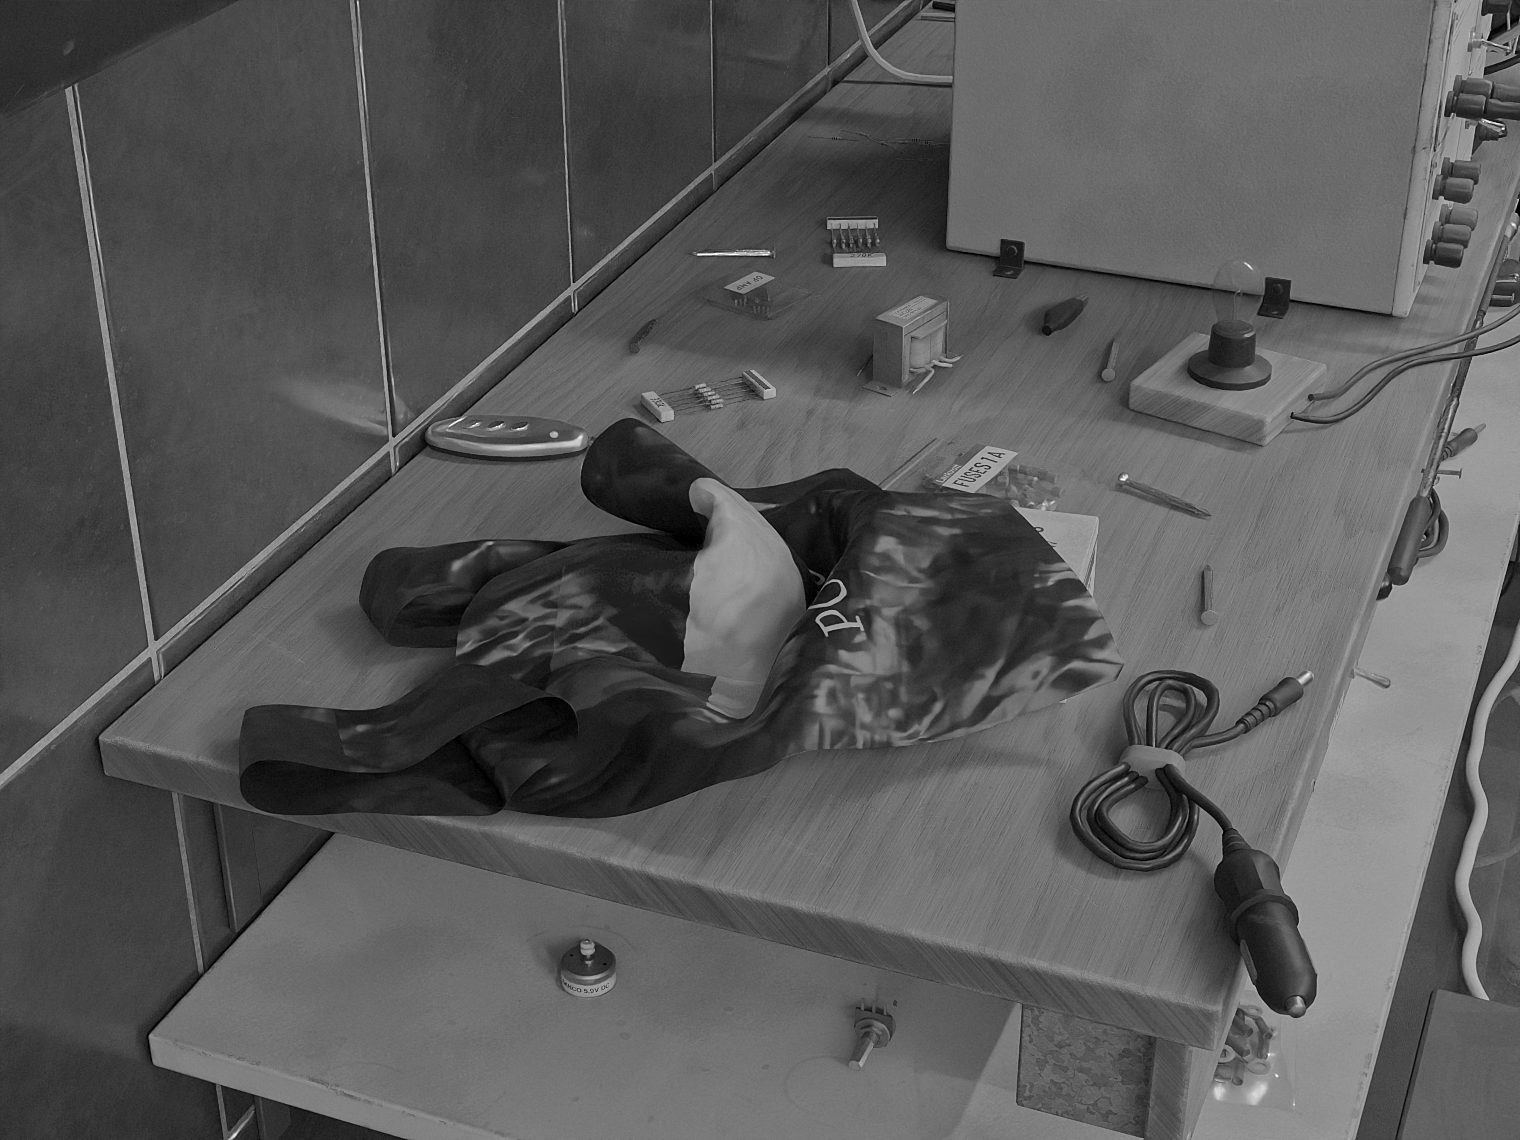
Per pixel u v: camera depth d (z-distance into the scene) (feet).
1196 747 3.127
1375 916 3.658
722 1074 3.360
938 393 4.061
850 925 2.846
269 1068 3.376
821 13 5.289
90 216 2.988
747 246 4.619
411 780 3.083
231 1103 3.720
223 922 3.596
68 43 1.994
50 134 2.877
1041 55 4.303
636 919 3.659
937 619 3.174
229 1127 3.734
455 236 3.883
